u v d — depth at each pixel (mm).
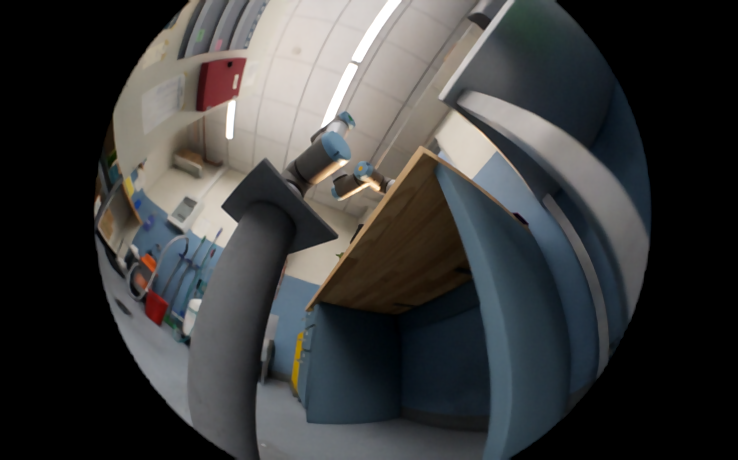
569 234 296
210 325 126
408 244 490
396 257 539
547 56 126
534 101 232
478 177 878
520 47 149
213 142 2016
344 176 604
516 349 89
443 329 714
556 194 410
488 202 321
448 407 390
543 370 75
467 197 255
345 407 514
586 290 191
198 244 1443
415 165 319
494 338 105
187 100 393
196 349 90
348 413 488
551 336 130
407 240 477
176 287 950
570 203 341
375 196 2186
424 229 444
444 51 1288
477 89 256
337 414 465
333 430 336
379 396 623
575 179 68
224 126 1862
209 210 1786
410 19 1041
